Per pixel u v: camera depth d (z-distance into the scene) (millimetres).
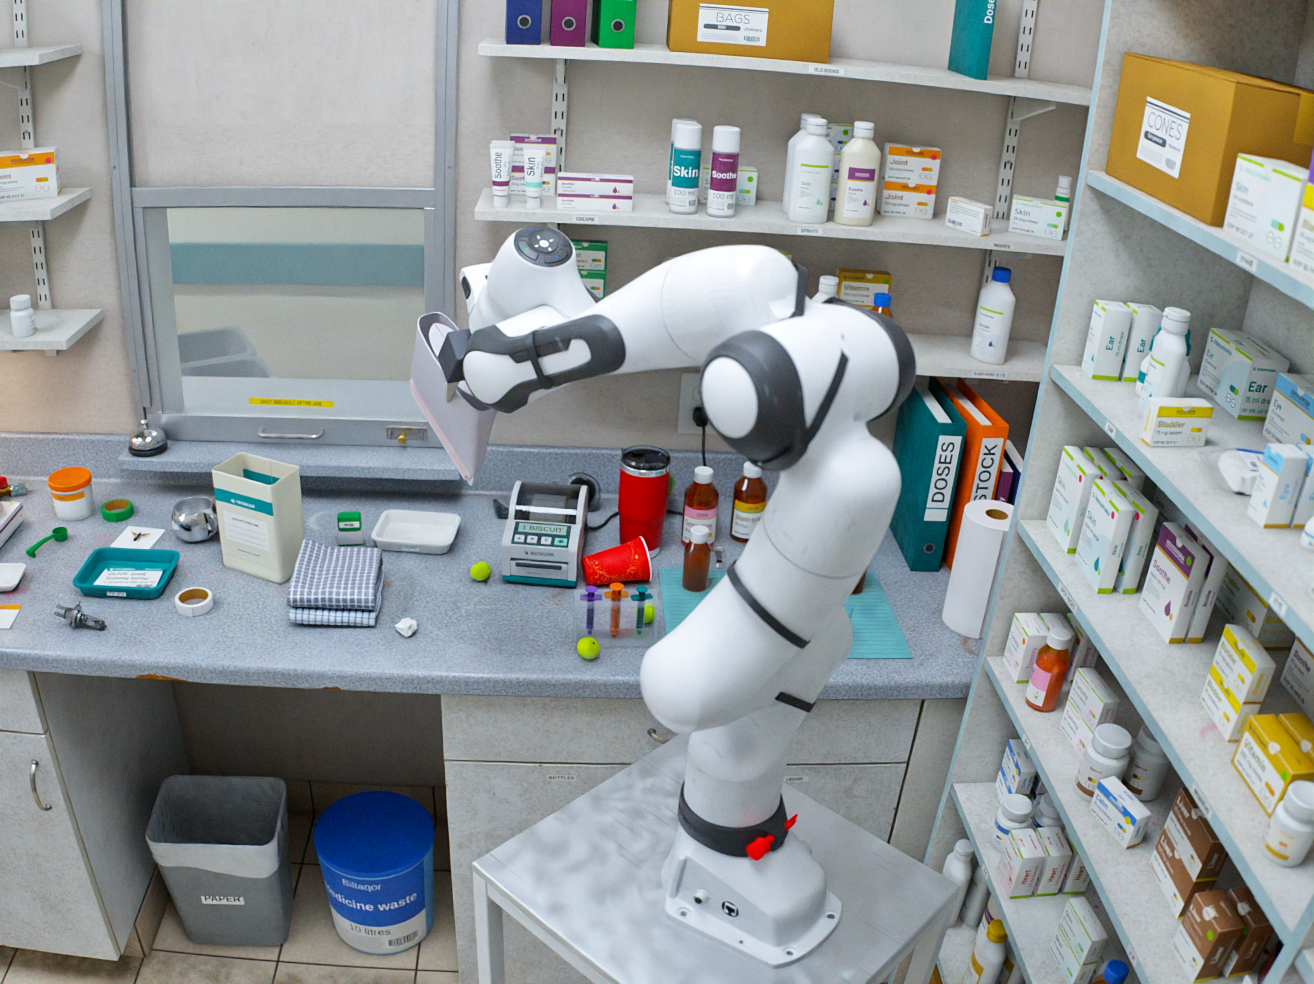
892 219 1958
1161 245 1420
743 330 1013
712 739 1205
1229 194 1095
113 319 2039
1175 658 1283
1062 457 1535
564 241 1267
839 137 1931
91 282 2003
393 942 2227
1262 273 988
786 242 2072
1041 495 1579
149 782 2238
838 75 1747
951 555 2069
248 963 2172
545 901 1272
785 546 1009
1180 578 1288
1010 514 1832
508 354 1191
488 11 1849
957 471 1978
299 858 2471
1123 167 1305
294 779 2563
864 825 1920
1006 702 1607
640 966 1193
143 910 2132
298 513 1883
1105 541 1395
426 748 2542
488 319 1332
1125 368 1442
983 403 2044
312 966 2189
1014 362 2044
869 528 980
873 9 1887
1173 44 1299
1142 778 1384
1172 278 1442
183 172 1928
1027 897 1578
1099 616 1363
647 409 2203
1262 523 1074
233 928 2179
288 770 2551
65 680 1823
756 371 919
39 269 1968
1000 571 1646
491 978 1396
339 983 2158
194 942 2195
